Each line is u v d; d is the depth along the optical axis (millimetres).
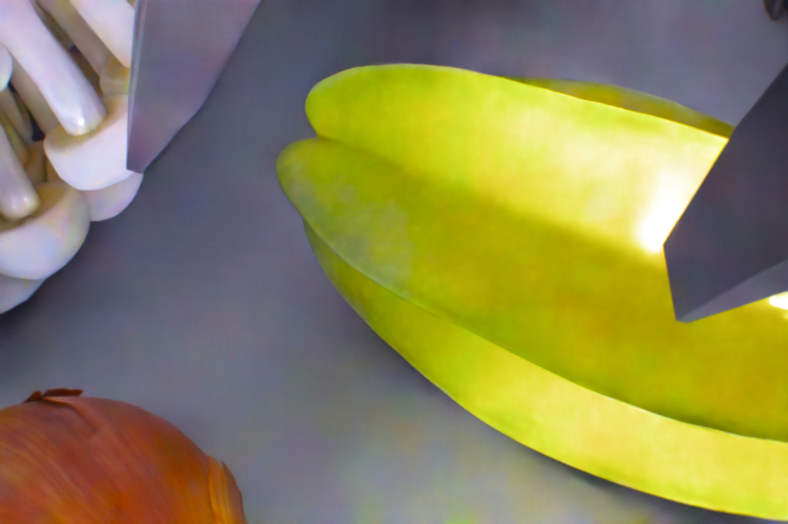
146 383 312
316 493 299
